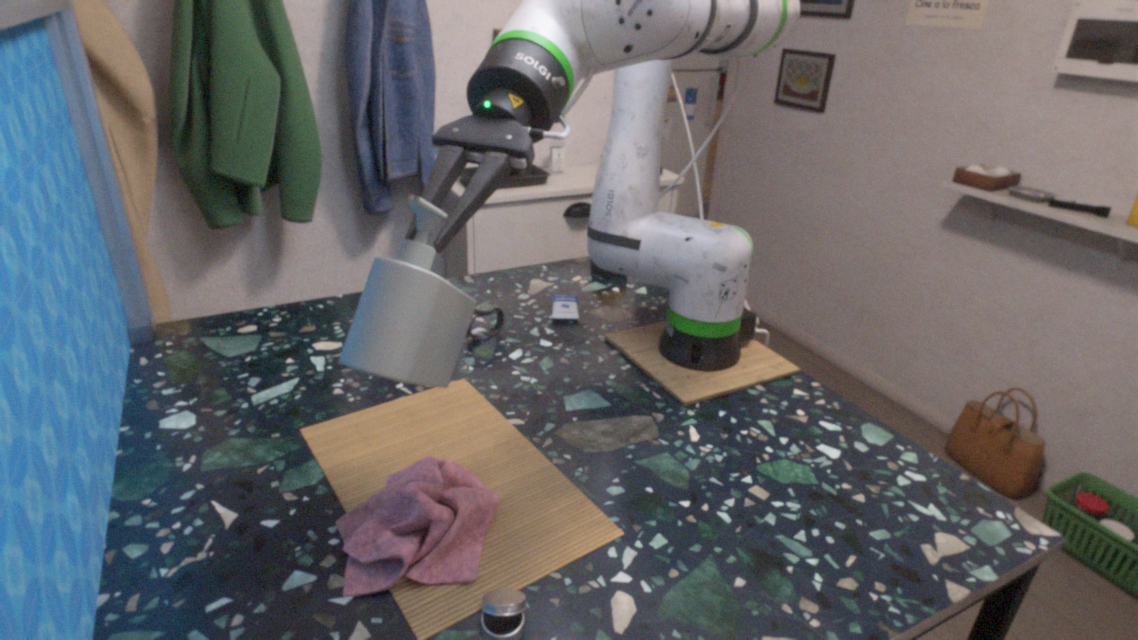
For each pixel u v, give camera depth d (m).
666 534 0.846
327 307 1.398
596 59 0.733
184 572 0.763
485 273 1.597
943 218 2.479
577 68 0.735
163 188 1.621
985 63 2.253
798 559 0.817
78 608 0.659
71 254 0.911
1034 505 2.249
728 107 1.173
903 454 1.016
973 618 1.822
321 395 1.100
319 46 1.648
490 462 0.958
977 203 2.355
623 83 1.145
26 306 0.678
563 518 0.862
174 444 0.971
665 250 1.154
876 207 2.733
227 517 0.844
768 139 3.217
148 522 0.831
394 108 1.676
